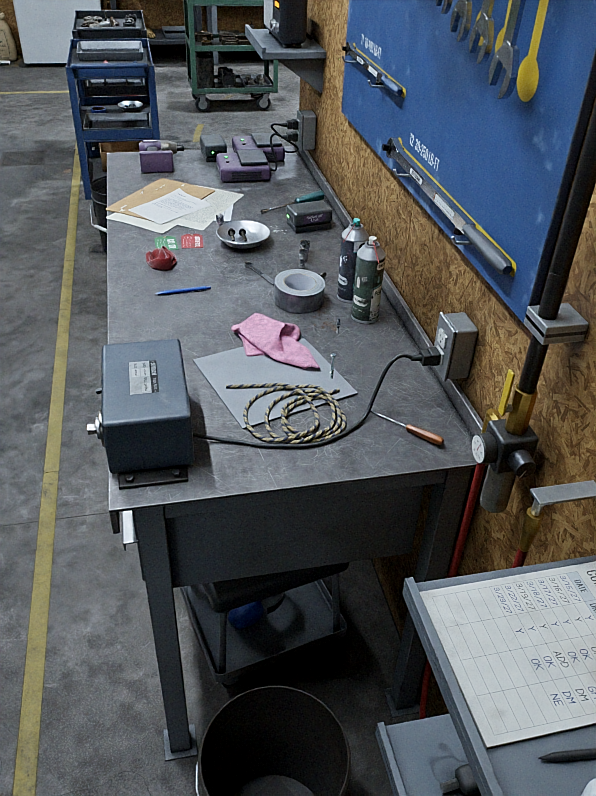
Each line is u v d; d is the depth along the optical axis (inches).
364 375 60.98
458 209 52.25
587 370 40.58
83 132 153.11
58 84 257.68
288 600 80.85
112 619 82.19
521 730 32.43
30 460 102.57
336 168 87.92
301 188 93.76
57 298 138.68
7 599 83.84
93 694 74.92
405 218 66.43
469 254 52.25
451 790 44.37
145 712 73.58
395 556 80.03
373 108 69.86
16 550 89.61
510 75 40.56
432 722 48.39
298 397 57.35
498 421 45.95
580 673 34.80
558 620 37.17
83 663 77.69
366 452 53.22
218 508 51.48
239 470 51.22
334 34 83.02
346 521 58.24
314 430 55.01
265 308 69.21
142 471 50.34
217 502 51.09
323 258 78.04
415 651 68.30
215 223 84.23
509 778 30.92
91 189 145.78
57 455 103.45
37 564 87.88
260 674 77.39
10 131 215.30
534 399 43.43
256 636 77.03
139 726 72.40
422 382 60.47
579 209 36.10
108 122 163.88
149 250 78.11
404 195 66.09
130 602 84.10
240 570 59.15
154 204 87.33
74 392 115.45
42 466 101.68
